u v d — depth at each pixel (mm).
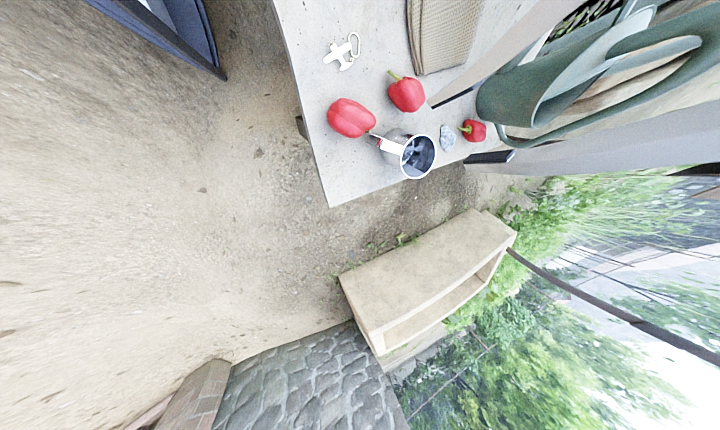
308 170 1259
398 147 388
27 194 810
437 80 427
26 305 1009
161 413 1794
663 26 340
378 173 509
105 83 710
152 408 1777
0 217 832
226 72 773
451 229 2088
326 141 412
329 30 290
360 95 384
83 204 851
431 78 418
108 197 856
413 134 401
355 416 1575
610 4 1648
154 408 1773
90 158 785
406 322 2172
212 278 1319
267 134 1028
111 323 1194
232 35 734
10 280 942
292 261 1581
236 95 835
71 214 862
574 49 370
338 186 481
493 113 481
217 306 1478
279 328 2013
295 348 2182
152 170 847
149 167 838
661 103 3016
